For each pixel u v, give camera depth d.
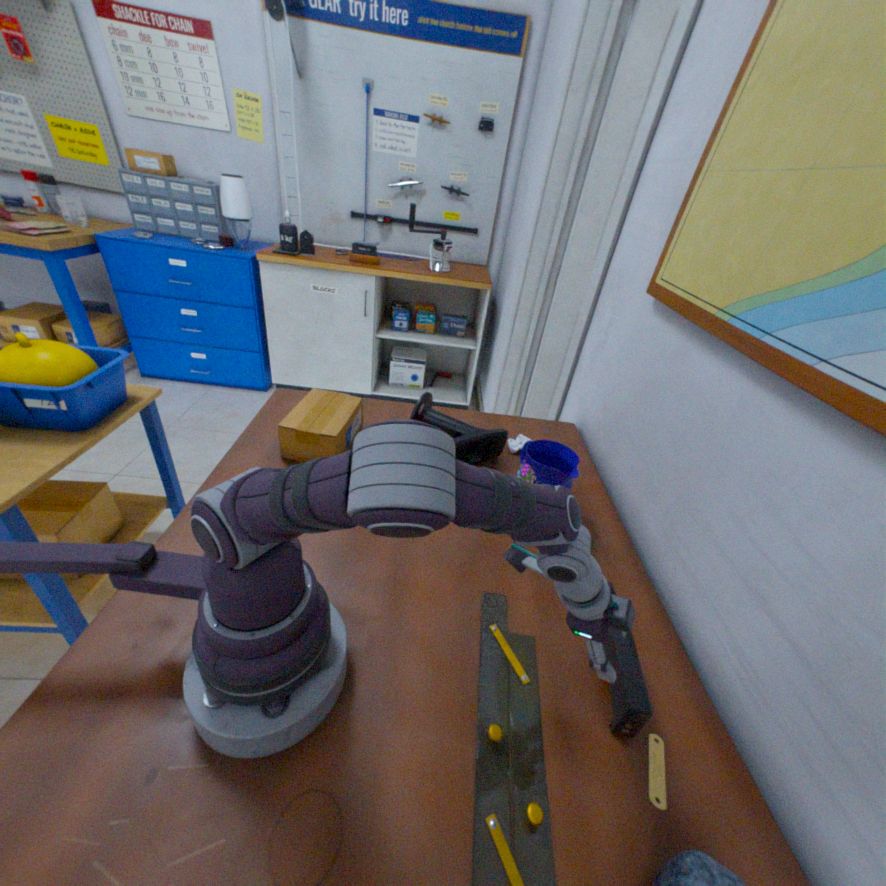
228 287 2.456
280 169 2.497
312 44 2.202
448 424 0.895
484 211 2.580
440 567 0.651
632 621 0.382
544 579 0.655
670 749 0.479
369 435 0.220
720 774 0.467
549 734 0.474
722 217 0.602
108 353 1.277
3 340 2.571
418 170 2.474
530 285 1.999
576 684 0.524
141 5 2.198
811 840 0.425
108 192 2.639
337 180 2.516
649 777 0.453
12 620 1.210
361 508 0.208
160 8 2.198
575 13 1.664
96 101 2.386
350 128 2.378
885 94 0.417
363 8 2.125
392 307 2.806
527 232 2.045
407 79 2.257
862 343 0.395
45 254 2.175
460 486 0.235
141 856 0.369
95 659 0.488
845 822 0.398
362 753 0.439
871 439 0.398
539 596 0.628
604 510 0.813
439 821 0.403
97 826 0.382
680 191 0.756
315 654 0.420
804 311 0.455
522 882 0.375
